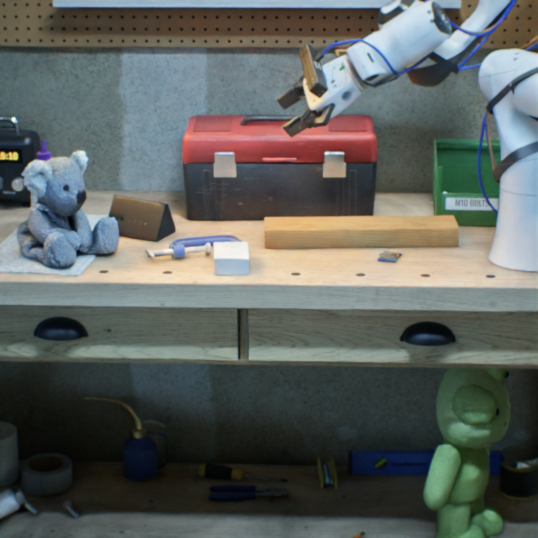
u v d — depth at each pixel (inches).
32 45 128.32
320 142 121.25
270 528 126.52
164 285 109.33
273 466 137.57
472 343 111.82
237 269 110.59
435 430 138.37
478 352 112.02
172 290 109.42
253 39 127.17
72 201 112.16
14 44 128.37
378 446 139.16
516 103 108.76
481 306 108.56
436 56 113.30
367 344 112.28
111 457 140.93
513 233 111.13
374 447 139.21
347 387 137.51
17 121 126.68
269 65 128.74
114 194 131.32
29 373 138.73
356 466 135.58
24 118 131.30
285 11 126.31
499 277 109.87
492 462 135.21
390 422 138.36
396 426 138.45
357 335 112.10
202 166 121.96
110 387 138.74
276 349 112.78
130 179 132.50
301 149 121.43
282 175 122.12
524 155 109.14
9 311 112.96
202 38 127.37
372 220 118.33
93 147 131.78
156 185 132.55
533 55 108.85
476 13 114.98
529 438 138.13
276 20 126.58
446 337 111.07
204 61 128.93
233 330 112.49
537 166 109.26
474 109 128.99
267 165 121.84
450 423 117.92
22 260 113.72
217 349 113.03
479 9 114.88
